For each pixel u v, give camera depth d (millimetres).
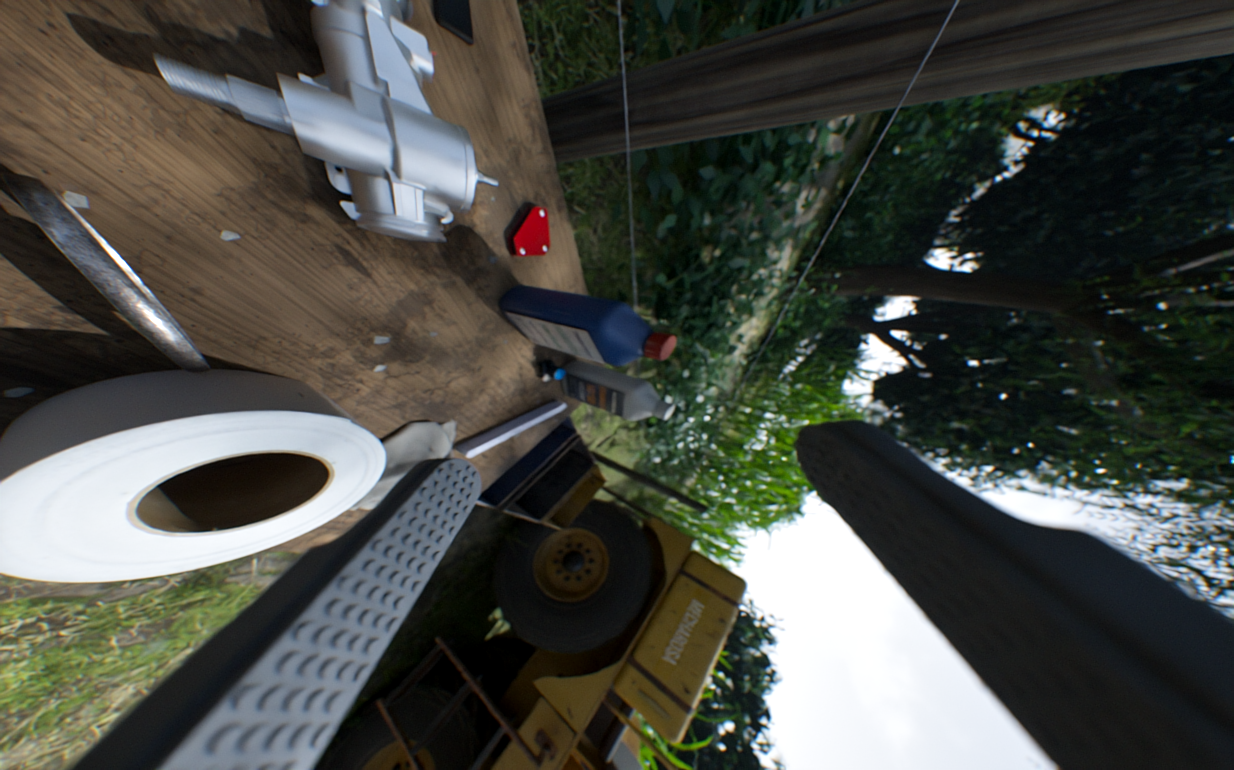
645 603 1995
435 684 2072
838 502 62
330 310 243
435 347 332
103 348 171
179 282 180
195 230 175
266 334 221
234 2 150
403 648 2164
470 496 89
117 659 873
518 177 307
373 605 57
